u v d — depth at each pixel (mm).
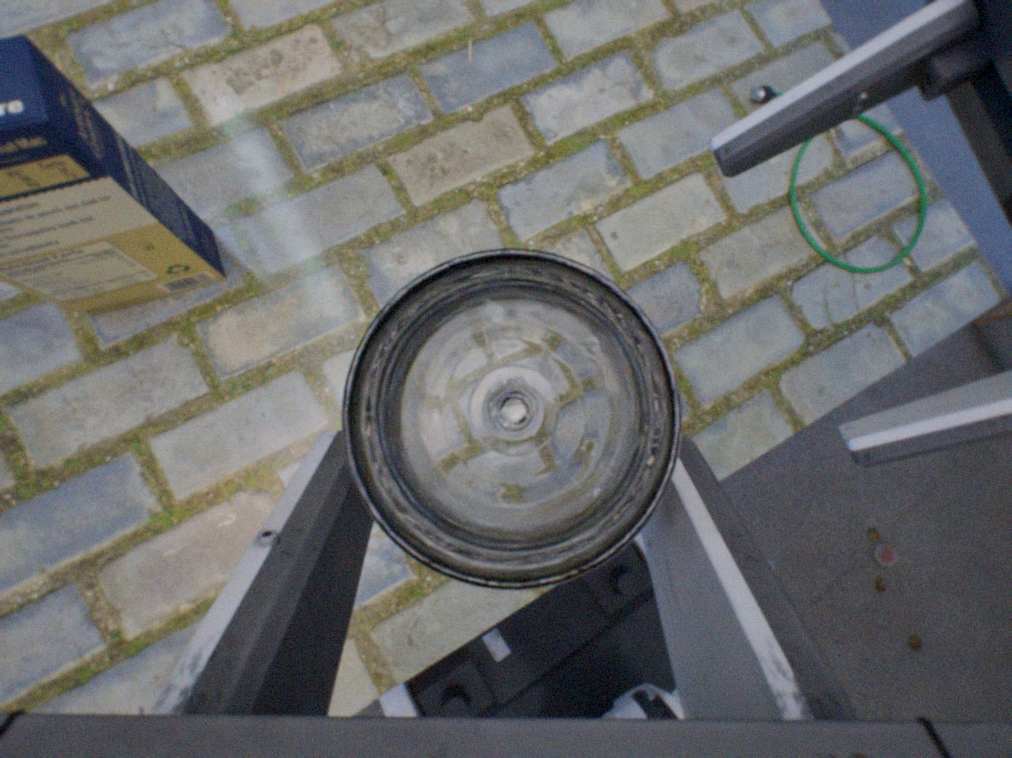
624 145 506
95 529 395
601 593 983
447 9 505
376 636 407
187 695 55
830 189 528
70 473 399
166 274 391
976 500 1350
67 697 375
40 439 400
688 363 478
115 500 400
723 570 72
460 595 420
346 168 466
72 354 412
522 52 508
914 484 1335
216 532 405
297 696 69
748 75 538
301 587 70
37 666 376
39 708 372
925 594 1291
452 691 908
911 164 542
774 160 525
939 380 1393
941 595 1296
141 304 425
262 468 417
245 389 425
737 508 1265
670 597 91
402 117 481
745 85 536
